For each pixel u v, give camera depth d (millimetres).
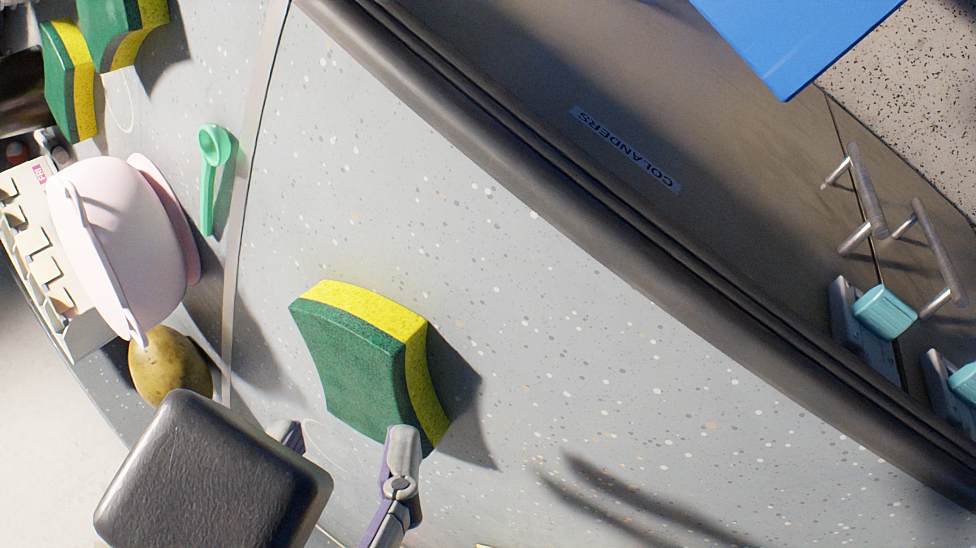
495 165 177
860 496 177
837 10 146
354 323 203
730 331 170
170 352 319
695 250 195
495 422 229
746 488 194
